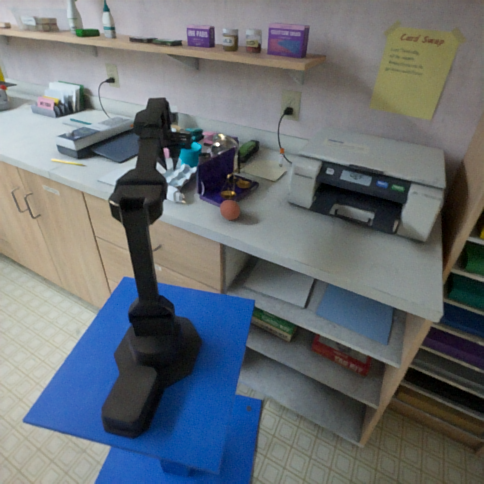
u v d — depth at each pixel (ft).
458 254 2.940
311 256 2.812
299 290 3.592
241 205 3.464
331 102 4.117
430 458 4.005
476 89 3.354
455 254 2.953
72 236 4.549
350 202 3.158
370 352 3.014
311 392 4.282
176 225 3.283
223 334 2.820
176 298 3.139
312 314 3.360
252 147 4.496
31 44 6.219
